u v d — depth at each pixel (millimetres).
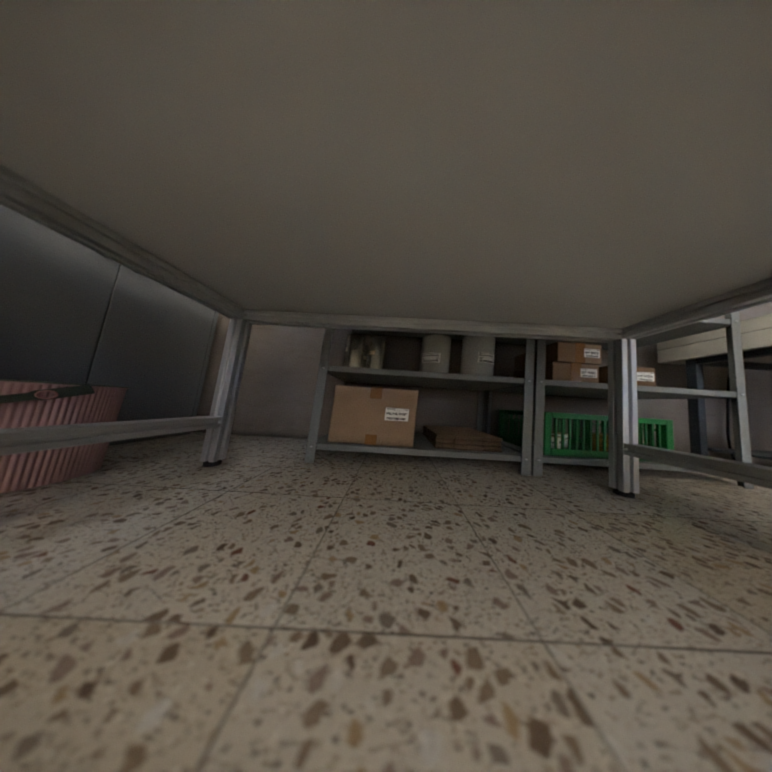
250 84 198
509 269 435
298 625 221
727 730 165
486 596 269
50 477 490
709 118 201
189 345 1099
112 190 315
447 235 359
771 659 217
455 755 145
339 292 572
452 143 233
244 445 975
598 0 148
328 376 1272
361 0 153
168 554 305
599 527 453
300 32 168
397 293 558
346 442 822
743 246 343
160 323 957
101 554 297
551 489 660
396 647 207
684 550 391
